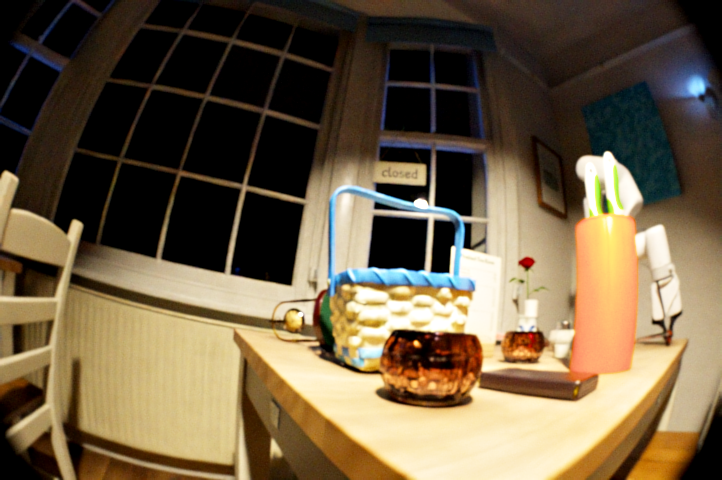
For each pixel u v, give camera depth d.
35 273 0.721
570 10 1.405
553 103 1.788
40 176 0.832
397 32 1.628
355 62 1.630
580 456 0.100
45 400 0.393
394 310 0.361
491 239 1.355
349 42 1.659
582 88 1.551
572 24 1.505
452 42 1.557
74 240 0.521
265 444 0.580
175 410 0.913
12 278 0.488
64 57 0.834
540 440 0.132
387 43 1.772
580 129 1.578
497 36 1.645
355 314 0.364
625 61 1.198
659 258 0.544
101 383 0.794
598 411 0.161
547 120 1.692
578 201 1.567
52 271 0.844
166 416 0.890
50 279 0.760
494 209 1.384
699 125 0.767
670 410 0.490
